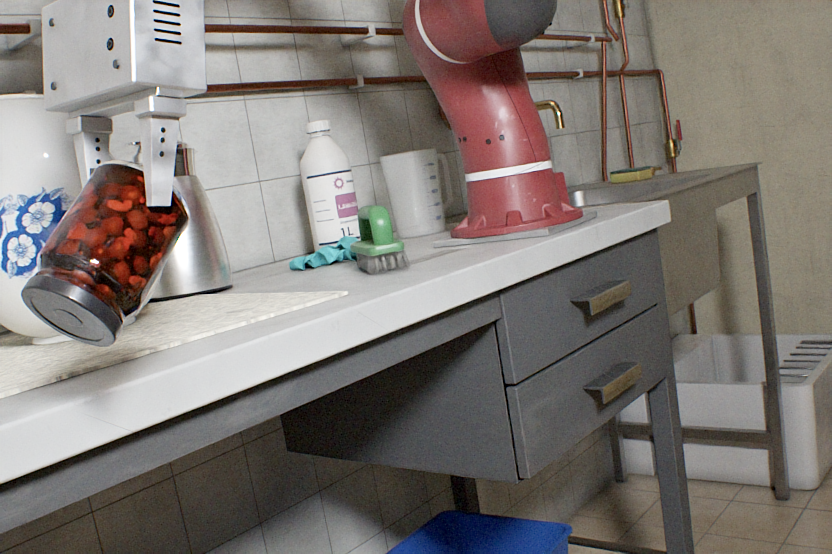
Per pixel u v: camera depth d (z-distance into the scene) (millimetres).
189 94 551
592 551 1625
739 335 2729
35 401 615
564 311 1156
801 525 1983
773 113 2618
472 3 1009
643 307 1351
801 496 2135
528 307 1086
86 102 557
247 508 1452
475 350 1086
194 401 673
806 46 2506
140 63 506
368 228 1144
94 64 532
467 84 1202
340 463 1629
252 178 1493
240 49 1482
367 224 1142
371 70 1745
